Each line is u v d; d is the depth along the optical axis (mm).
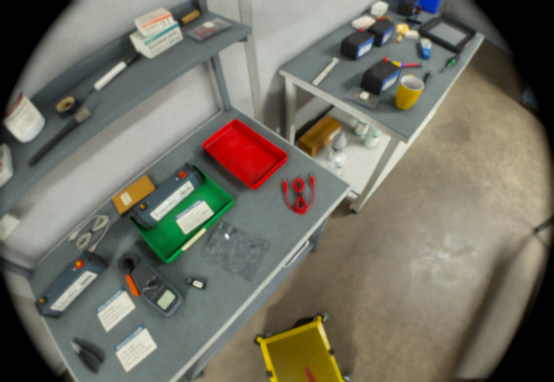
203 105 926
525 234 1436
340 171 1475
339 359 1205
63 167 649
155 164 872
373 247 1473
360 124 1591
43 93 478
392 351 1203
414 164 1739
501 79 2201
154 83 497
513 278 1314
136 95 483
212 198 790
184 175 743
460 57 1078
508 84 2166
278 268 683
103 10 491
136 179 846
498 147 1783
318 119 1821
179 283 672
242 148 881
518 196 1572
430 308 1288
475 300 1283
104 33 529
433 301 1304
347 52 1093
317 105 1666
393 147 988
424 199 1604
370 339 1240
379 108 949
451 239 1465
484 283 1322
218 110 1003
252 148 878
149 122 793
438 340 1206
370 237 1504
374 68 951
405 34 1187
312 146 1529
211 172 843
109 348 594
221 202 782
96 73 538
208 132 931
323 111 1802
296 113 1514
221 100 944
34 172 406
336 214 1587
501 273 1338
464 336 1200
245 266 686
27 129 426
